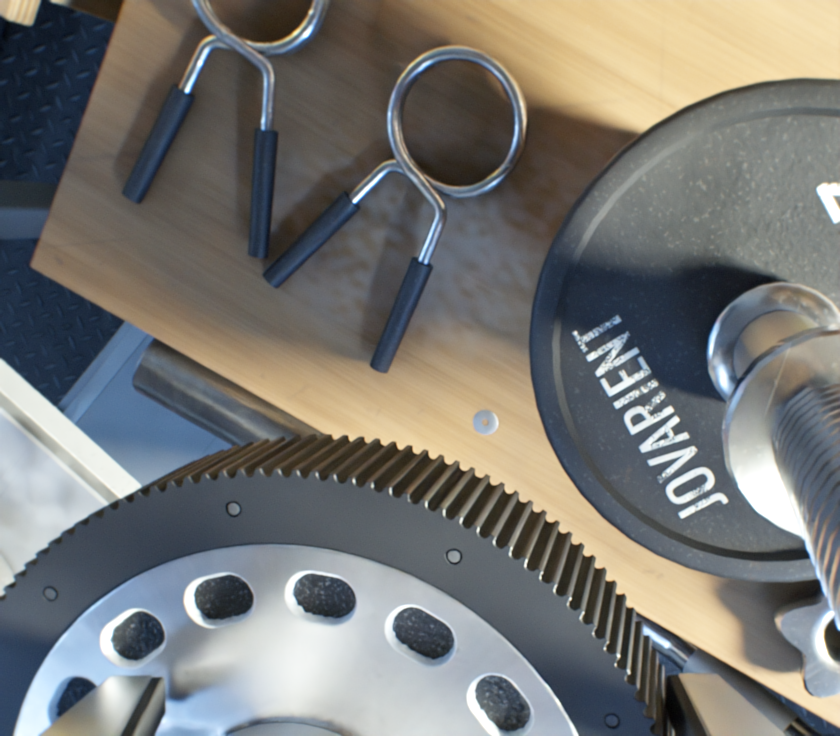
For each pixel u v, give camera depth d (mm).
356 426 520
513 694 174
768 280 361
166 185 506
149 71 494
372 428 519
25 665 186
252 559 173
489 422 508
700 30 452
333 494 168
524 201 481
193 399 755
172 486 173
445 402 510
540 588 167
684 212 360
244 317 516
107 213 514
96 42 1357
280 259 497
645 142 353
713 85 457
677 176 358
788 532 228
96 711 167
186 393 755
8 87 1390
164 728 184
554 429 382
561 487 511
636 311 371
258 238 493
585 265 370
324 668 176
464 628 170
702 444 378
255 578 174
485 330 498
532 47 465
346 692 177
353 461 177
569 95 467
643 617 793
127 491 651
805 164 351
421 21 469
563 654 169
